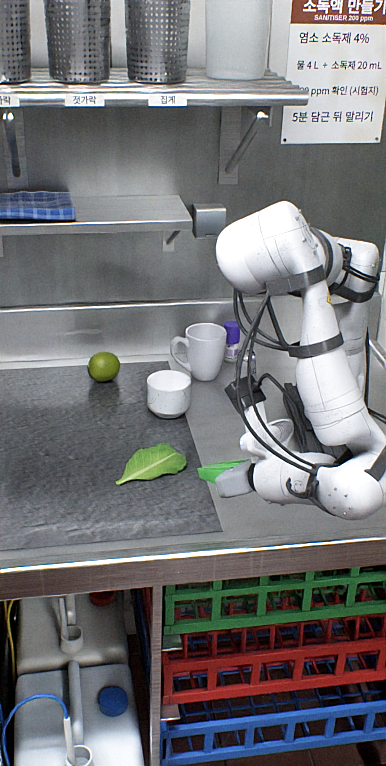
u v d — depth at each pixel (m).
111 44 1.536
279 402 1.651
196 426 1.562
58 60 1.340
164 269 1.759
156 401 1.556
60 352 1.785
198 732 1.543
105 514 1.317
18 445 1.487
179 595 1.378
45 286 1.733
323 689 2.087
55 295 1.746
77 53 1.326
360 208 1.767
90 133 1.603
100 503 1.342
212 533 1.284
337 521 1.318
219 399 1.655
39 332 1.756
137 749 1.543
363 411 1.004
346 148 1.700
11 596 1.200
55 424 1.553
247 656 1.472
